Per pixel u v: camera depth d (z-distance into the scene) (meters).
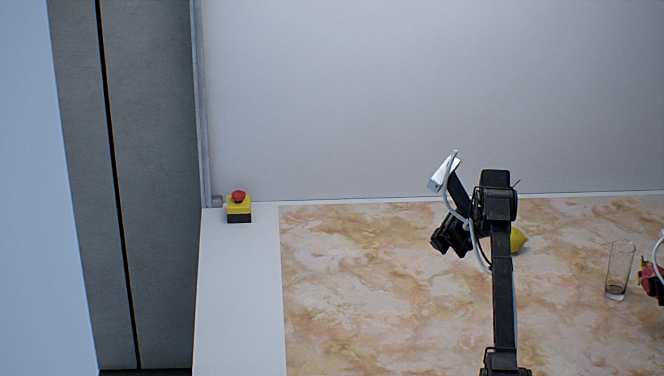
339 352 2.493
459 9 2.779
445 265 2.799
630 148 3.055
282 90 2.873
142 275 3.288
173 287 3.323
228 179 3.014
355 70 2.856
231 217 2.949
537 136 3.010
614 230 2.949
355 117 2.935
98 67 2.892
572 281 2.741
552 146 3.032
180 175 3.102
